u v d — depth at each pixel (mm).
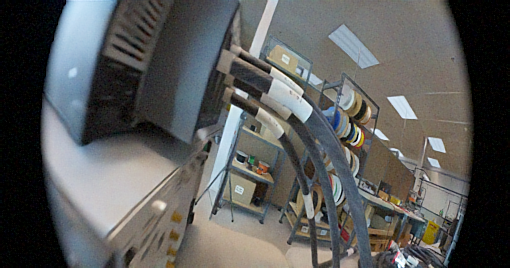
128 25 74
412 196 3015
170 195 122
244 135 2124
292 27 3057
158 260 111
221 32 127
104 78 69
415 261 277
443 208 2890
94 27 53
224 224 1502
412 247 483
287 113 207
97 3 51
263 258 311
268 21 1976
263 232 1679
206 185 2079
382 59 2200
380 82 2823
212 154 3529
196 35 124
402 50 1655
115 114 90
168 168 120
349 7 1770
